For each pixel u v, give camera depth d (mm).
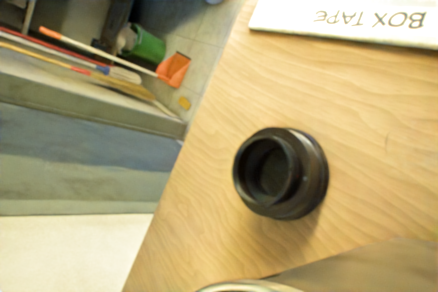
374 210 136
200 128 254
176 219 258
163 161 1152
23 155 737
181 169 265
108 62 2358
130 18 2601
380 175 137
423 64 131
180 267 242
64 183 696
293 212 155
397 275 57
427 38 128
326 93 166
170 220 265
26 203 420
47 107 1115
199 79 1589
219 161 227
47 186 654
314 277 51
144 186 867
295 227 166
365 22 150
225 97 235
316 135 166
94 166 850
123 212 507
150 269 277
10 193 578
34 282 312
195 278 225
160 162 1126
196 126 259
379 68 146
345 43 162
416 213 124
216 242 214
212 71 1509
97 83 1625
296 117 179
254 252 186
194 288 224
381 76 144
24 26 1862
